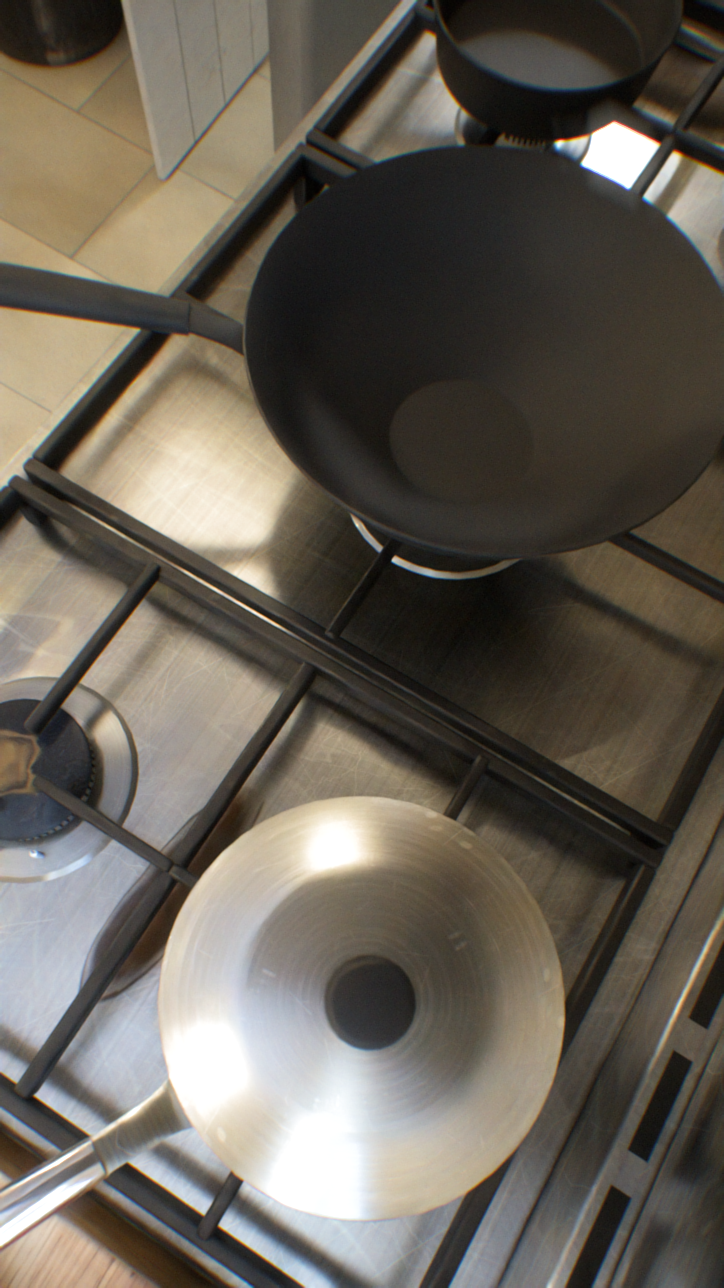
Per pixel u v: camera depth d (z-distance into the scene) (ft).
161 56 4.977
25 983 1.349
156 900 1.272
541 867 1.440
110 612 1.548
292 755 1.481
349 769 1.477
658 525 1.651
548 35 1.817
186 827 1.435
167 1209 1.148
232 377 1.714
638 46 1.814
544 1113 1.287
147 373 1.709
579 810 1.340
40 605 1.546
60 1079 1.309
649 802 1.482
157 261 5.391
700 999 1.192
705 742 1.385
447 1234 1.180
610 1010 1.337
